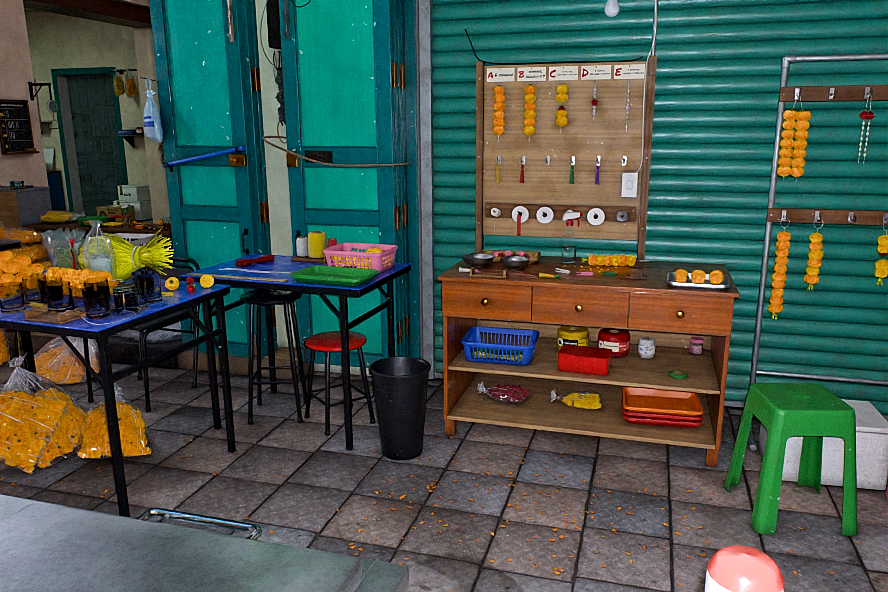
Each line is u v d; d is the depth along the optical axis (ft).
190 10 11.774
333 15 11.138
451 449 10.315
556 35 11.241
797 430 7.950
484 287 10.004
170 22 11.950
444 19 11.708
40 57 34.219
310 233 11.322
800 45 10.328
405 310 12.470
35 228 20.607
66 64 33.898
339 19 11.128
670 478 9.448
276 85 12.520
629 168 10.906
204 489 9.225
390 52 11.006
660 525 8.337
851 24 10.093
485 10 11.450
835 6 10.098
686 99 10.922
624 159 10.726
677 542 8.007
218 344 9.856
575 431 10.184
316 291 9.755
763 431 9.968
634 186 10.859
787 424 7.945
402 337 12.383
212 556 2.612
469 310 10.147
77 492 9.164
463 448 10.353
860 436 8.986
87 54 33.447
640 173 10.878
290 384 12.941
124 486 8.283
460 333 11.169
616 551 7.841
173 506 8.821
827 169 10.595
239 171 12.128
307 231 12.122
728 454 10.116
